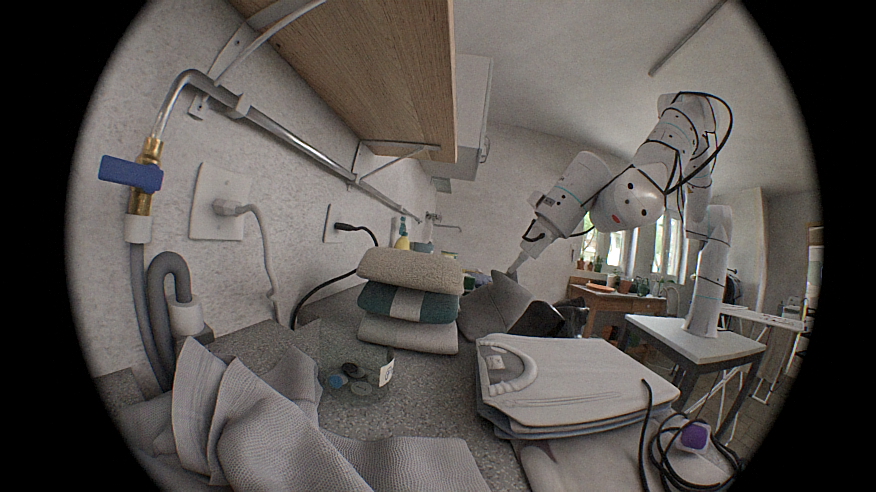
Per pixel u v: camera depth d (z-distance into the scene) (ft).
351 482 0.197
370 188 1.856
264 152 0.738
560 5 2.117
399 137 1.514
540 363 0.783
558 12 2.309
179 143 0.297
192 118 0.316
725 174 3.491
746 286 2.713
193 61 0.201
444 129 1.307
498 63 4.395
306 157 1.057
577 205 1.271
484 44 3.822
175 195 0.333
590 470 0.269
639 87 3.208
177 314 0.285
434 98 0.979
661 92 2.873
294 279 1.125
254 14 0.284
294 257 1.110
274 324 0.864
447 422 0.546
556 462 0.338
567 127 6.431
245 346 0.589
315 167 1.165
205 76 0.259
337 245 1.620
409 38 0.579
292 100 0.797
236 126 0.534
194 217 0.421
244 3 0.211
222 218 0.559
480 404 0.598
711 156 0.443
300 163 1.019
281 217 0.956
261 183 0.770
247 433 0.180
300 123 0.920
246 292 0.739
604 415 0.402
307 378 0.514
